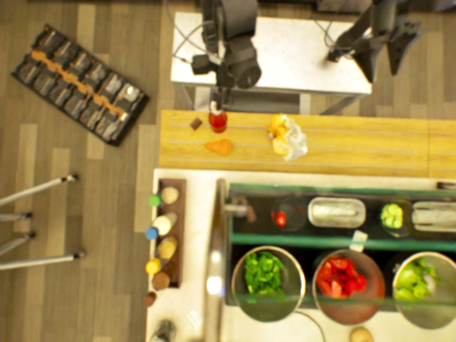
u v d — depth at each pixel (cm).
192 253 68.1
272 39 79.7
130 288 146.0
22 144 149.7
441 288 57.7
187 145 74.4
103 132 136.2
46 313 145.4
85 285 146.1
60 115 150.5
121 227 147.6
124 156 149.4
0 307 145.5
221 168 74.1
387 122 74.8
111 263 146.7
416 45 152.6
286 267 60.3
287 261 59.2
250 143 74.5
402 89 151.4
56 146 149.6
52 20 153.0
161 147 74.4
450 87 151.5
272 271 61.3
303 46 79.6
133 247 147.1
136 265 146.6
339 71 79.2
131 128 150.2
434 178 74.2
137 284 146.2
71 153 149.5
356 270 60.5
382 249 63.8
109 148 149.6
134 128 150.2
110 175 148.9
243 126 74.7
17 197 120.6
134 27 152.9
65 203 148.2
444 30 153.0
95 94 137.1
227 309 67.5
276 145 72.5
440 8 29.0
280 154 71.7
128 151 149.6
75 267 146.5
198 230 68.4
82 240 147.2
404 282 57.1
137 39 152.6
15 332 144.9
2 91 151.1
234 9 30.1
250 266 59.2
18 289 145.9
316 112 150.7
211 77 79.1
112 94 136.9
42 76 137.1
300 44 79.6
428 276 60.4
